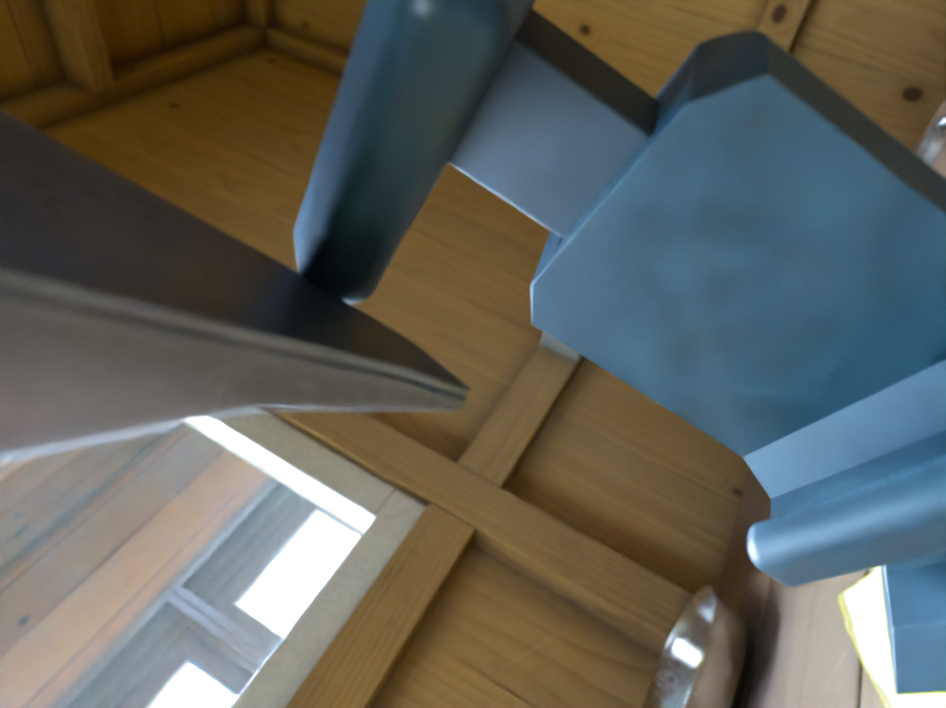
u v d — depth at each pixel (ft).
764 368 0.296
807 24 3.435
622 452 2.724
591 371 3.040
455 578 2.229
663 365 0.315
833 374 0.285
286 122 4.361
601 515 2.489
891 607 0.308
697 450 2.781
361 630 1.933
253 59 4.997
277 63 5.013
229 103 4.446
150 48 4.535
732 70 0.217
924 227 0.223
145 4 4.350
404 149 0.192
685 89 0.228
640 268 0.276
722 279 0.266
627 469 2.664
